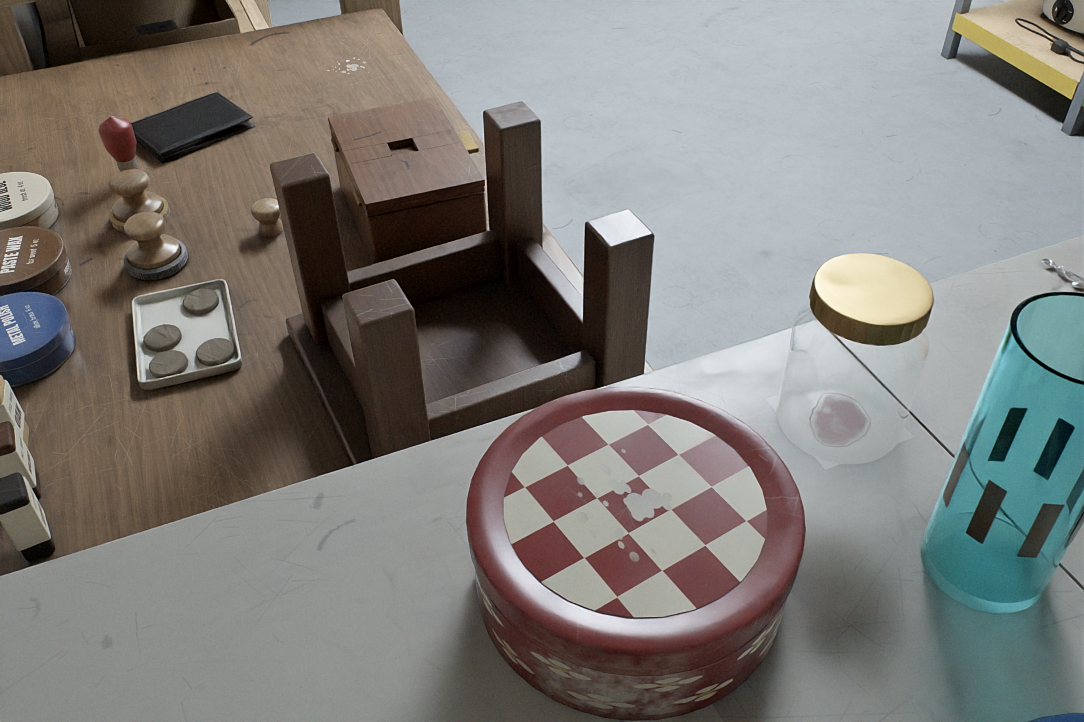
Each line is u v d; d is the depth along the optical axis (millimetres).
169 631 545
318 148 1200
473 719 506
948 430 648
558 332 912
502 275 972
